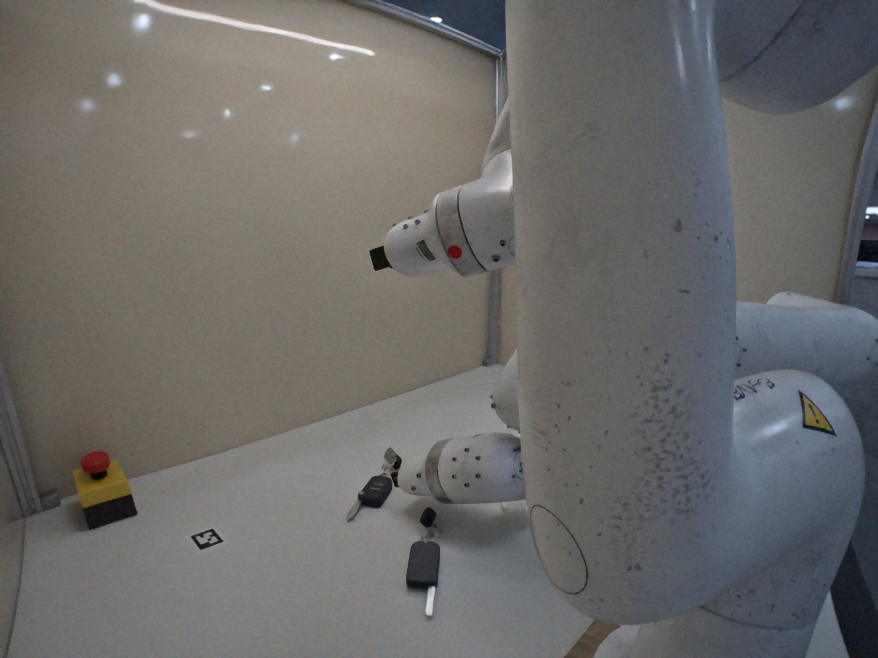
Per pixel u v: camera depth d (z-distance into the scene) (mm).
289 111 674
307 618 376
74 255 475
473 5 1993
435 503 590
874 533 1145
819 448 133
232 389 690
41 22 407
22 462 440
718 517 102
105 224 500
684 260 92
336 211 782
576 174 107
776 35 123
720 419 96
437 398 954
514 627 375
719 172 90
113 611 340
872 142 561
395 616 390
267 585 414
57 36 416
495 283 1130
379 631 369
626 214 98
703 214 90
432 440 770
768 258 718
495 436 481
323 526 528
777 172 674
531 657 336
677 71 87
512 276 1118
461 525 543
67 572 377
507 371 468
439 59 887
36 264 440
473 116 995
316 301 785
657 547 103
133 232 533
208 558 440
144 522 479
